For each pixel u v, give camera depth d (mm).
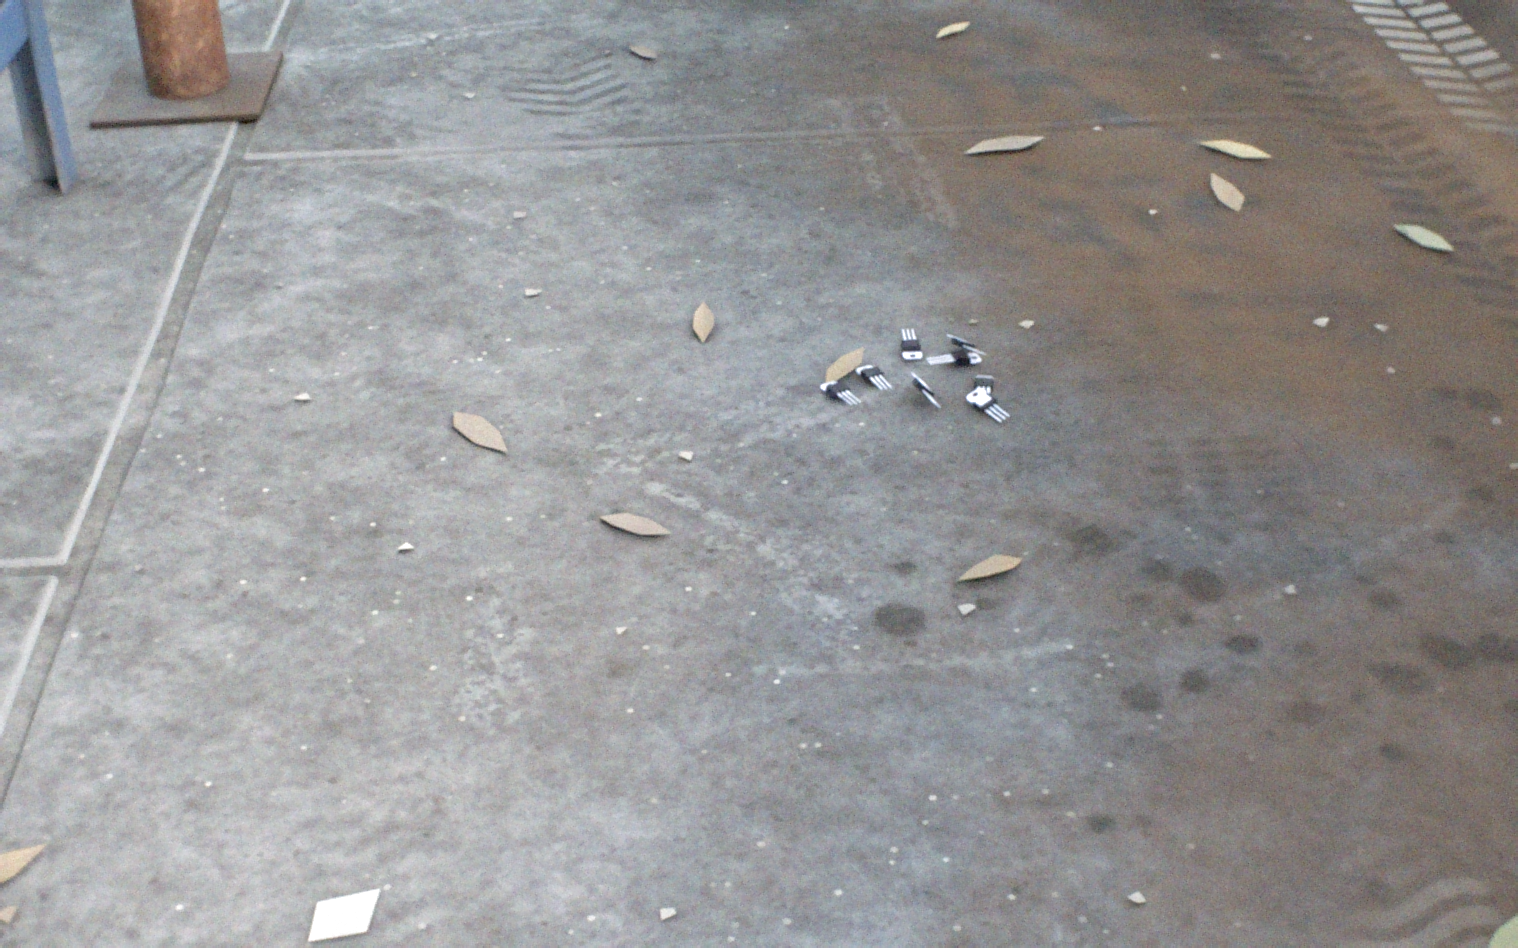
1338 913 750
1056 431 1038
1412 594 914
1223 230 1224
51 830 806
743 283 1182
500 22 1552
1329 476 997
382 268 1211
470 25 1549
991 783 817
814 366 1099
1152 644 889
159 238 1255
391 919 762
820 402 1068
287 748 846
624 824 803
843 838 793
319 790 824
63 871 787
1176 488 992
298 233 1254
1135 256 1198
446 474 1019
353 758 840
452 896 771
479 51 1502
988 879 772
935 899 764
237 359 1124
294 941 753
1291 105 1382
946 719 851
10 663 899
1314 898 757
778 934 751
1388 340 1108
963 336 1123
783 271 1193
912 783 819
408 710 865
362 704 869
